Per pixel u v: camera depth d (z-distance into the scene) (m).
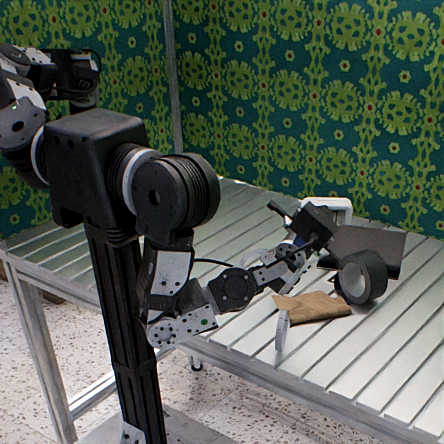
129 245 1.035
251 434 2.229
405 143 1.547
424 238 1.648
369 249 1.354
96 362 2.525
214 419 2.284
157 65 1.763
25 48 1.132
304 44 1.551
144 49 1.704
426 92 1.451
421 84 1.447
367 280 1.321
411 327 1.326
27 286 1.645
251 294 1.002
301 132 1.692
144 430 1.289
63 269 1.478
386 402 1.140
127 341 1.135
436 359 1.242
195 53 1.740
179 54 1.771
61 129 0.882
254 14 1.580
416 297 1.419
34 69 1.130
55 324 2.722
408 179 1.595
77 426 2.239
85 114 0.929
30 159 0.983
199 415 2.299
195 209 0.876
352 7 1.438
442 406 1.135
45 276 1.499
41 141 0.950
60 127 0.885
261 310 1.363
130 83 1.711
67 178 0.926
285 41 1.574
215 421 2.276
